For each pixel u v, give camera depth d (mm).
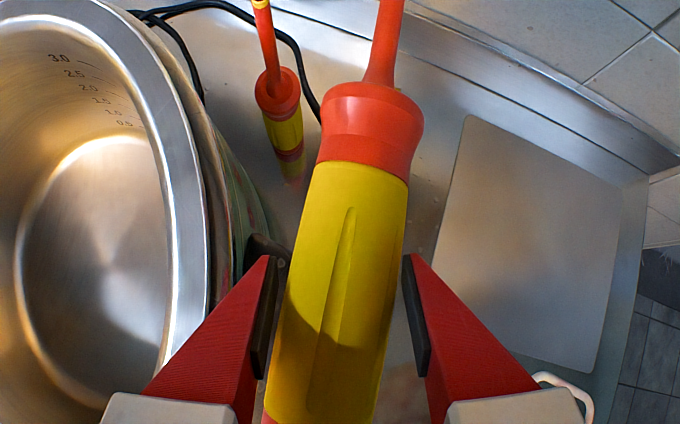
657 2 200
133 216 264
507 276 341
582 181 360
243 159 342
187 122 139
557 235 350
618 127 323
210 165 149
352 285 91
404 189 103
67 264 255
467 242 343
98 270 257
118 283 257
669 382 938
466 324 82
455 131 359
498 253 344
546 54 307
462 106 363
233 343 78
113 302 254
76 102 220
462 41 316
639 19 222
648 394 929
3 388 185
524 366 332
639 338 952
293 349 91
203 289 131
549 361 332
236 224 170
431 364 80
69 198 262
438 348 77
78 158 267
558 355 334
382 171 98
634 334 952
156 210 266
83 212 262
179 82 153
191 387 68
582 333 338
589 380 333
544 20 272
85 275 255
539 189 355
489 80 353
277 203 339
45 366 236
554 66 316
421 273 100
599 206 358
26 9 142
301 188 342
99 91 207
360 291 91
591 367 334
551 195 356
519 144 361
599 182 362
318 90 356
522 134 364
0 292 223
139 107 142
